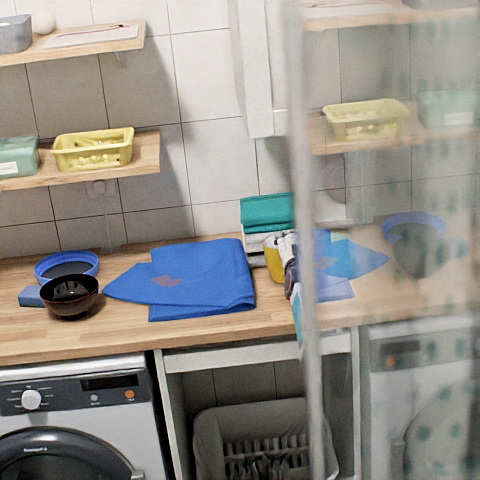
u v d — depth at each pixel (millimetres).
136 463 2014
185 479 2169
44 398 1904
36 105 2172
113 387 1905
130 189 2297
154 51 2137
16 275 2239
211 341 1884
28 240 2338
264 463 2484
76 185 2279
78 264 2260
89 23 2091
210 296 1994
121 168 1956
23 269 2270
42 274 2221
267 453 2598
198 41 2135
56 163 2039
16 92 2152
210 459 2558
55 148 1970
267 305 1966
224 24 2121
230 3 1967
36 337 1919
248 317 1922
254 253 2141
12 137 2032
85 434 1974
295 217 663
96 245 2362
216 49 2148
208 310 1942
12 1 2048
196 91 2193
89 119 2201
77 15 2079
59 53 1824
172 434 2005
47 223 2320
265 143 2271
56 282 2040
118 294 2066
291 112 618
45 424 1942
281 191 2337
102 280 2165
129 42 1827
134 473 2008
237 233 2364
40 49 1845
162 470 2030
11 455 1917
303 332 706
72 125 2204
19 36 1818
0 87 2142
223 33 2131
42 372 1876
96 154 1949
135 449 1995
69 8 2069
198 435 2447
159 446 1999
